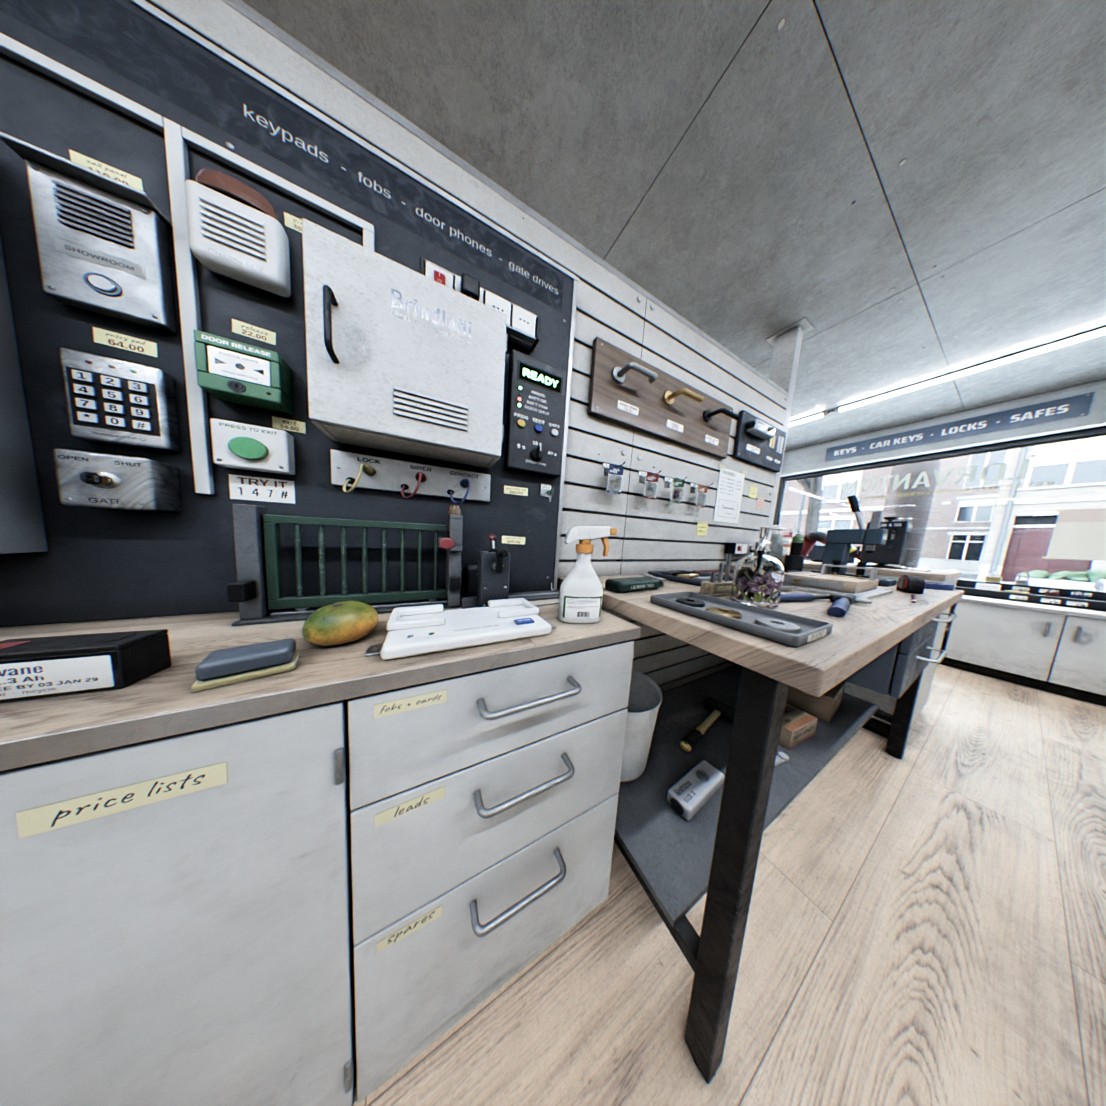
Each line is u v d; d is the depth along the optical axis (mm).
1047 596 1639
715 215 864
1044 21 529
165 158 350
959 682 1602
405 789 298
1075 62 571
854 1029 423
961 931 539
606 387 757
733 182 784
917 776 910
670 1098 364
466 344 457
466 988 376
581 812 445
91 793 190
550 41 574
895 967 488
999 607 1646
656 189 807
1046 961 504
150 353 364
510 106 663
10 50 289
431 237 499
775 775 706
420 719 296
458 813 334
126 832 201
